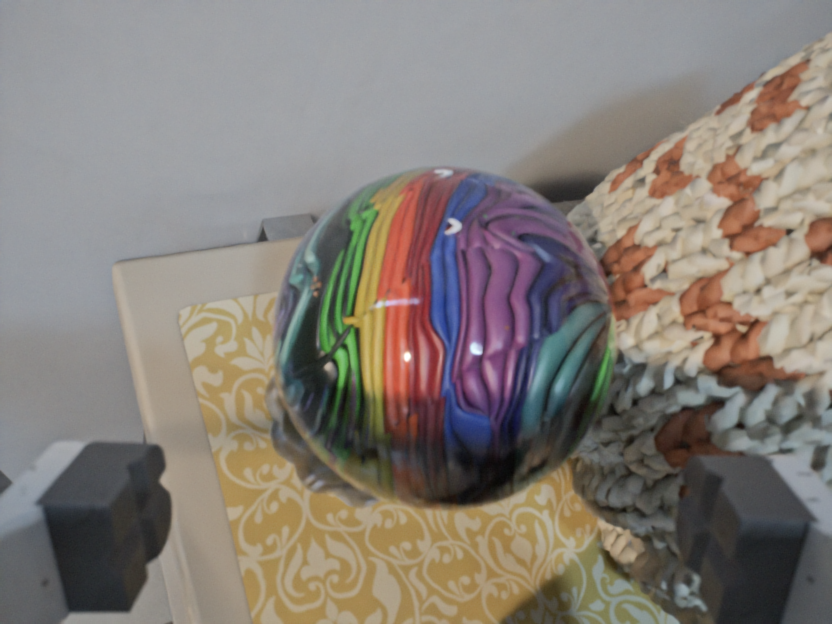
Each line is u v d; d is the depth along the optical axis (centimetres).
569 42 22.4
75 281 26.7
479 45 20.9
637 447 16.8
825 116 14.2
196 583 19.2
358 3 17.6
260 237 27.9
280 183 24.8
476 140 26.6
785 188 14.1
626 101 27.6
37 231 22.6
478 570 22.2
